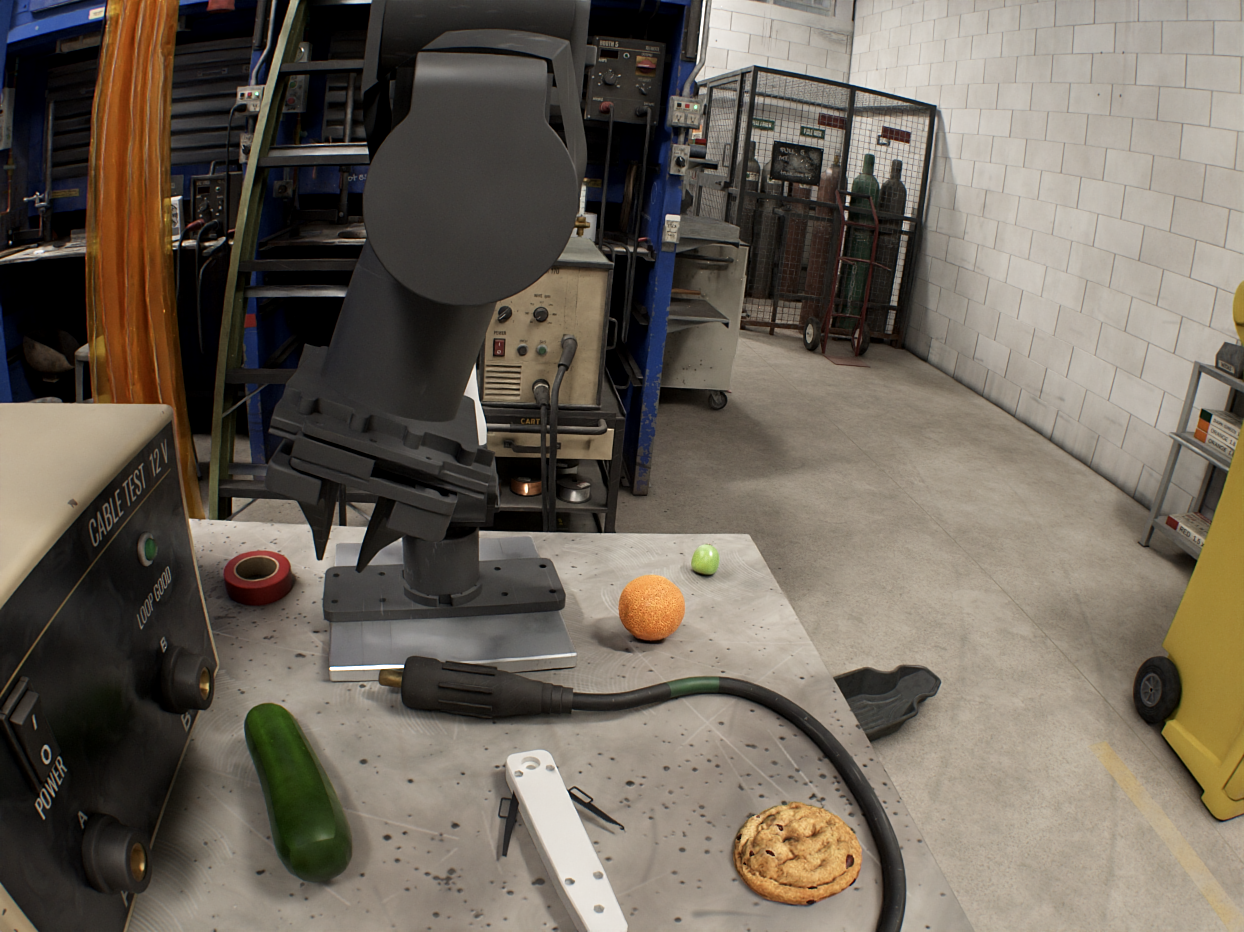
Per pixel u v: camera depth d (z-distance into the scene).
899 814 0.444
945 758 1.667
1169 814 1.403
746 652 0.610
